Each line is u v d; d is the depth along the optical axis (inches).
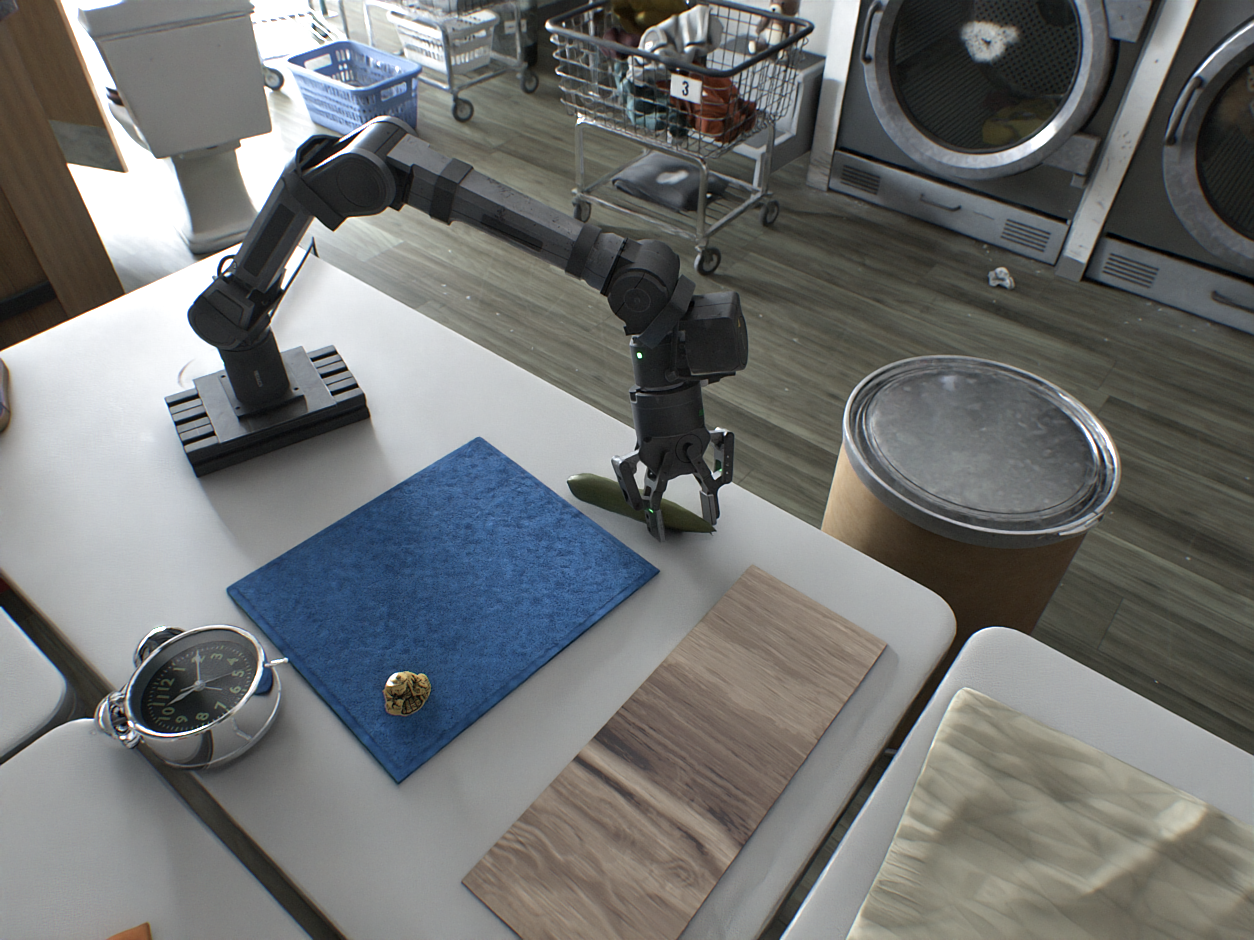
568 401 45.46
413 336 49.29
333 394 43.40
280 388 42.02
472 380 46.57
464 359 47.86
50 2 107.50
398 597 36.15
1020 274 117.60
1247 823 30.06
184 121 99.81
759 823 29.81
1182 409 98.05
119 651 34.30
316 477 41.26
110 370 46.73
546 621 35.40
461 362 47.66
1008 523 50.64
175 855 28.77
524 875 28.37
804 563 37.97
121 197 129.05
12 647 34.36
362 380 46.44
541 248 32.85
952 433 55.81
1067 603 78.57
